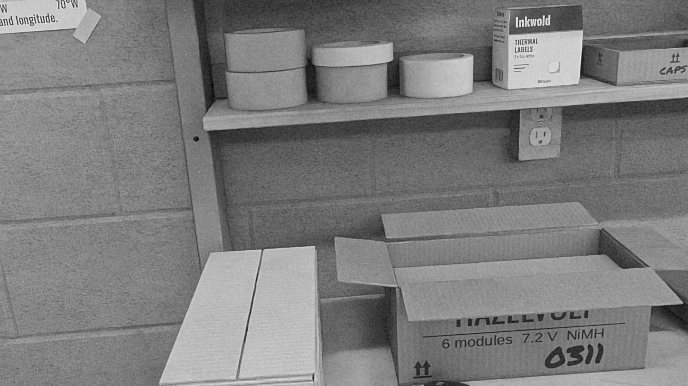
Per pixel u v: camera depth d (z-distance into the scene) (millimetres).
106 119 954
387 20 939
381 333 917
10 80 926
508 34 820
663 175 1050
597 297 708
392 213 1033
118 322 1057
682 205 1066
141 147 970
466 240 894
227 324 680
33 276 1021
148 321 1060
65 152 964
